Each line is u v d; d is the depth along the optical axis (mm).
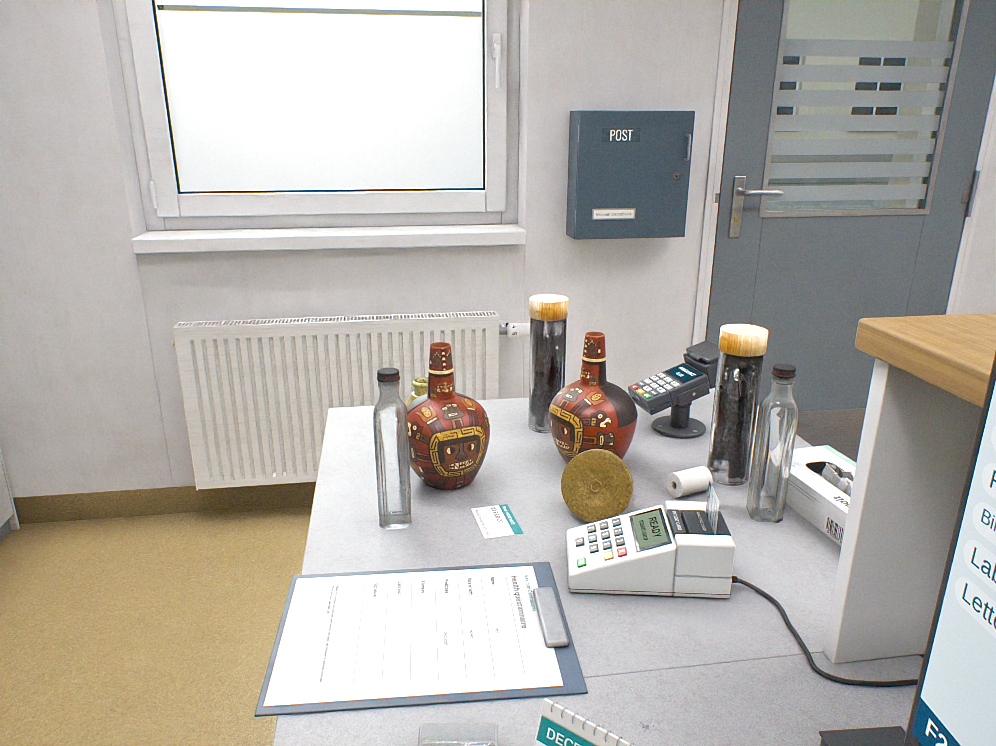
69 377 2342
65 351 2315
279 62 2257
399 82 2326
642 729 686
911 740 503
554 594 863
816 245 2560
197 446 2377
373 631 811
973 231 2629
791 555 961
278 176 2364
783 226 2519
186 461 2490
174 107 2255
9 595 2104
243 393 2350
